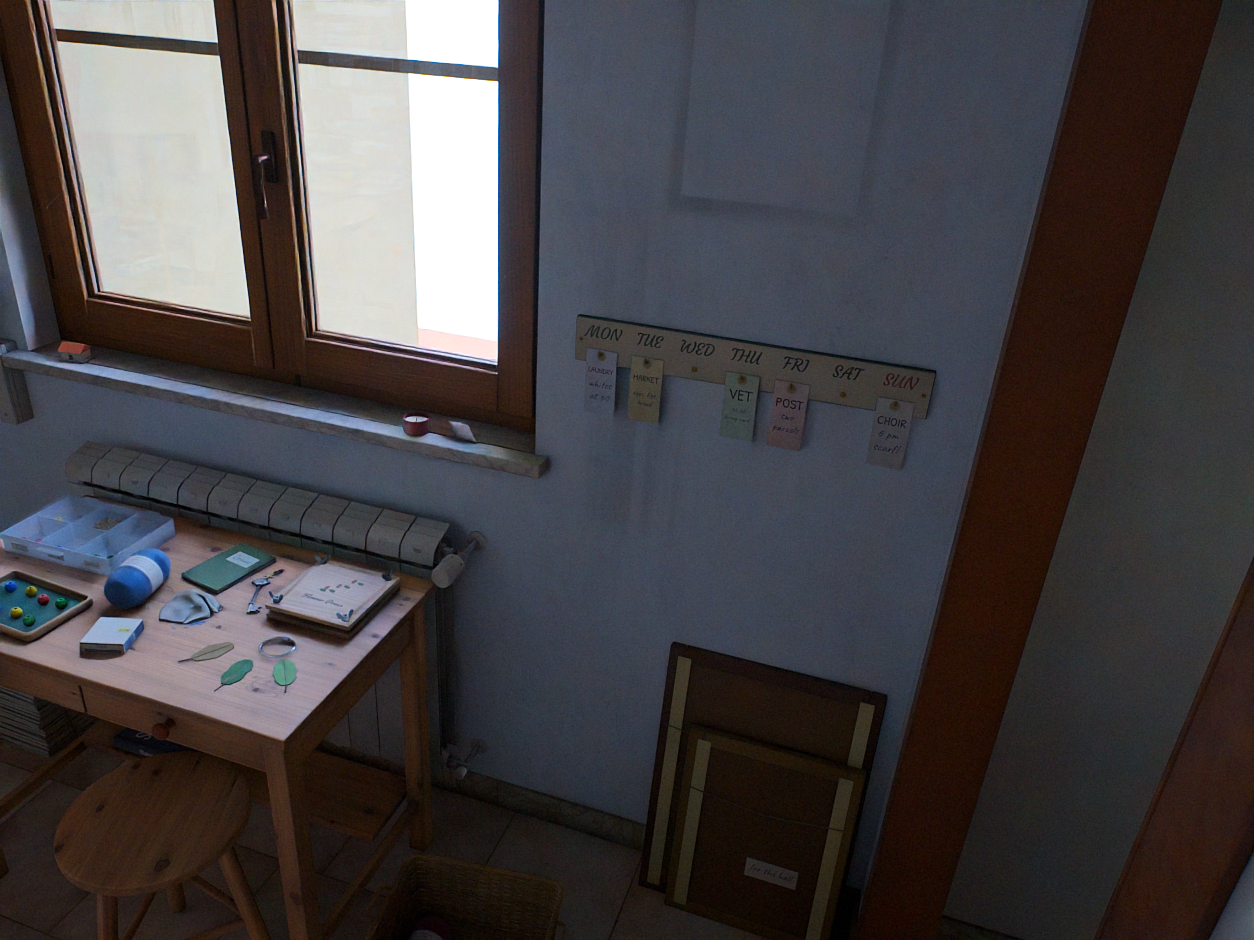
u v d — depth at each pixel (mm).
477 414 1986
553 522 1926
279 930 1973
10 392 2220
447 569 1864
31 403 2280
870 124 1435
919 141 1423
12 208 2102
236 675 1605
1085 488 1553
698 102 1502
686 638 1937
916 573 1712
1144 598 1596
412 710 1992
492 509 1962
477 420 1993
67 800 2249
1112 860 1825
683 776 1979
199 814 1672
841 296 1554
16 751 2381
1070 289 1230
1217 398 1434
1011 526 1385
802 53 1425
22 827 2171
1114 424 1497
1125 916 394
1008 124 1376
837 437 1655
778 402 1644
